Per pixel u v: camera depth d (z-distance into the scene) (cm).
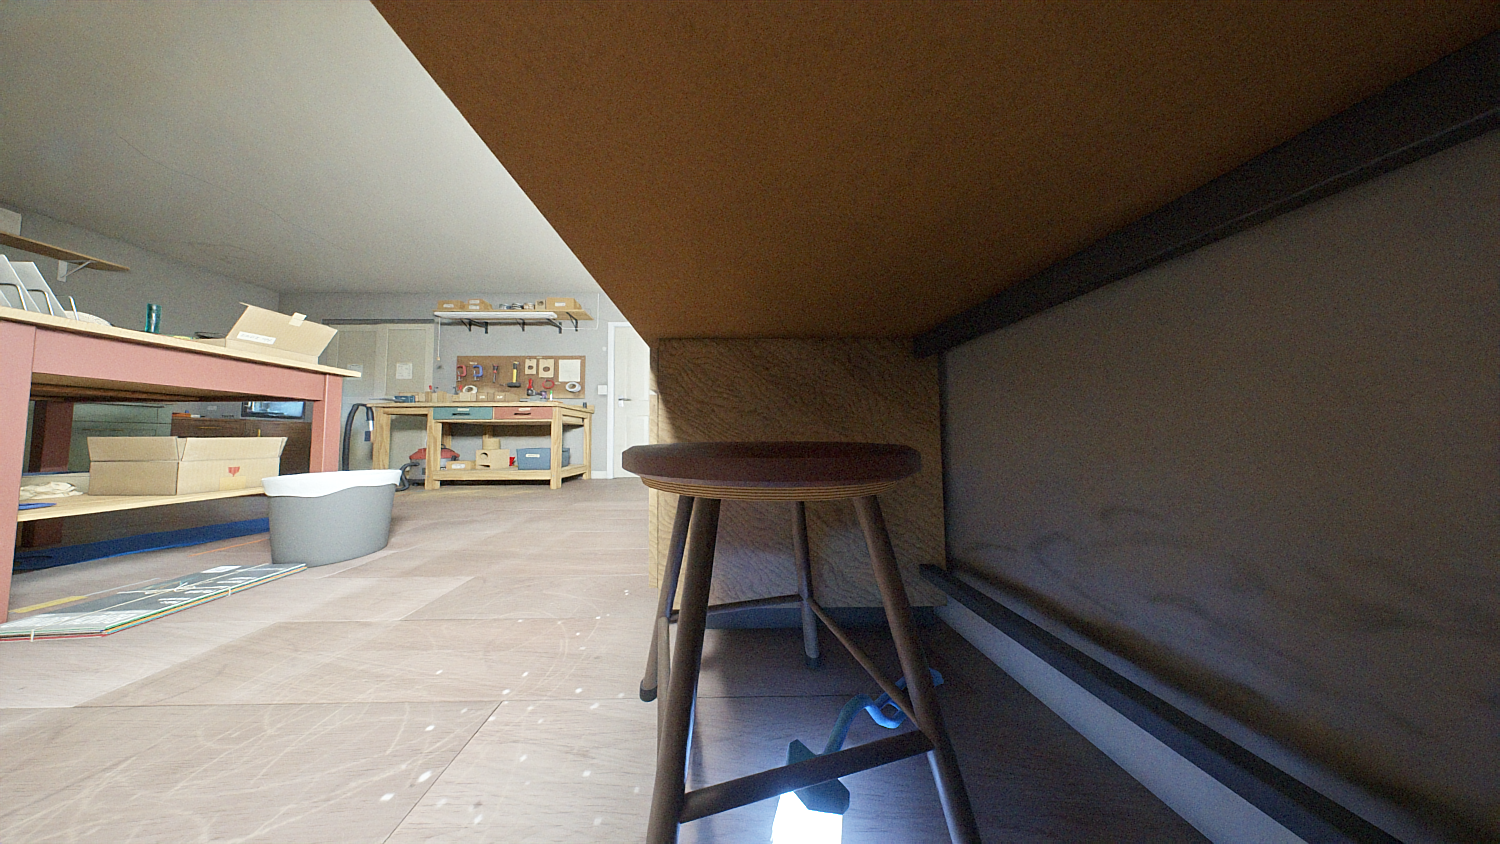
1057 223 27.4
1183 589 28.8
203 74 114.7
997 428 48.2
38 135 137.3
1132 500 32.4
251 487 96.7
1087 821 28.0
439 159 149.9
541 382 280.2
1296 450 23.1
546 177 22.3
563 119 18.3
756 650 50.9
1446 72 15.4
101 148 143.5
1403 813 19.5
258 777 32.0
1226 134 19.4
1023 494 44.1
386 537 100.7
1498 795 17.1
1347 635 21.3
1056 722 37.8
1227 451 26.2
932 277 36.5
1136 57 15.4
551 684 44.1
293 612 62.9
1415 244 19.1
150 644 53.2
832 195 24.1
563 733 36.7
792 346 58.3
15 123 132.0
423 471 230.6
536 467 225.3
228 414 238.7
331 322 284.0
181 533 116.9
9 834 27.5
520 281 265.6
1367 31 14.5
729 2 13.4
